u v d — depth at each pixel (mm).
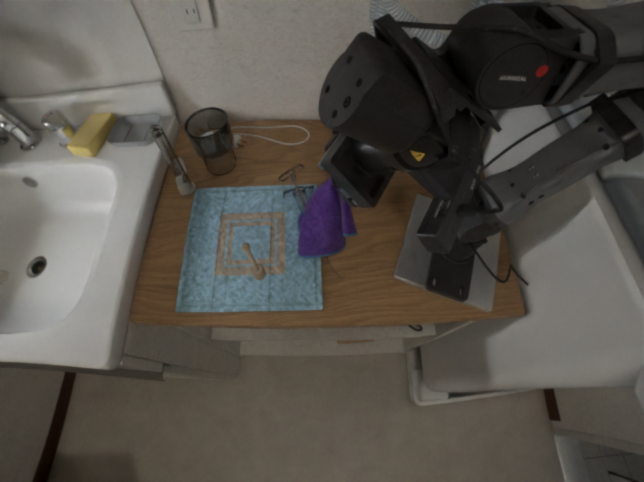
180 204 561
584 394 909
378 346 1148
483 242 434
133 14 434
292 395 1117
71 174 586
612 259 315
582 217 363
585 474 957
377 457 1014
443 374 840
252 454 1011
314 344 1148
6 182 592
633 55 164
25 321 544
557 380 411
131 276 468
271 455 1012
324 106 213
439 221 275
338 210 449
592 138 277
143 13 438
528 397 1101
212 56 527
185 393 1102
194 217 544
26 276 599
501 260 520
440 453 1015
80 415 1032
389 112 188
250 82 586
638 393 280
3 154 574
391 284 497
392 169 283
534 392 1110
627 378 301
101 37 461
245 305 472
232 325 461
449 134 219
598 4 418
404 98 180
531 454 999
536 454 998
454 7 443
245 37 497
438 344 892
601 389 845
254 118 674
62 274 605
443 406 1098
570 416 960
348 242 531
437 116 185
